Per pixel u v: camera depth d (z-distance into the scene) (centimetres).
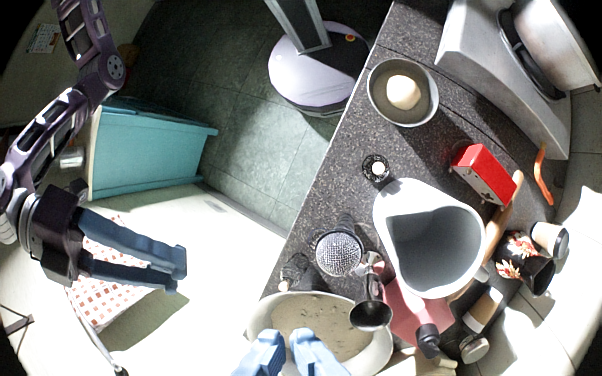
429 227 29.9
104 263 14.9
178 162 110.8
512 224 25.6
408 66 24.7
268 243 107.6
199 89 132.4
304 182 121.5
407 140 30.5
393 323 24.2
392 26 26.7
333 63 81.3
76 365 11.2
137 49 145.1
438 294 15.2
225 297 61.5
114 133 60.8
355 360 38.2
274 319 42.5
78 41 10.3
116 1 75.4
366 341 36.8
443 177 29.5
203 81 130.4
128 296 34.9
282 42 85.5
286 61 87.0
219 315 53.4
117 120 58.9
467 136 26.9
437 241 24.6
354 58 78.2
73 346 14.6
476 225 14.2
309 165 119.0
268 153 124.8
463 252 17.0
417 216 31.2
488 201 25.8
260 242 105.1
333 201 35.7
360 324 23.0
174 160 106.8
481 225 13.1
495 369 17.7
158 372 26.7
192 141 114.0
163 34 137.4
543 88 11.6
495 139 24.8
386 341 31.8
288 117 117.6
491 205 27.0
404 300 26.4
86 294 25.3
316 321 37.9
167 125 88.8
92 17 9.1
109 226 12.2
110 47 17.6
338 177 34.8
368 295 22.9
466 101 25.6
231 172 134.4
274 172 125.7
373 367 33.5
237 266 79.6
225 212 118.1
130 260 45.5
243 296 65.8
